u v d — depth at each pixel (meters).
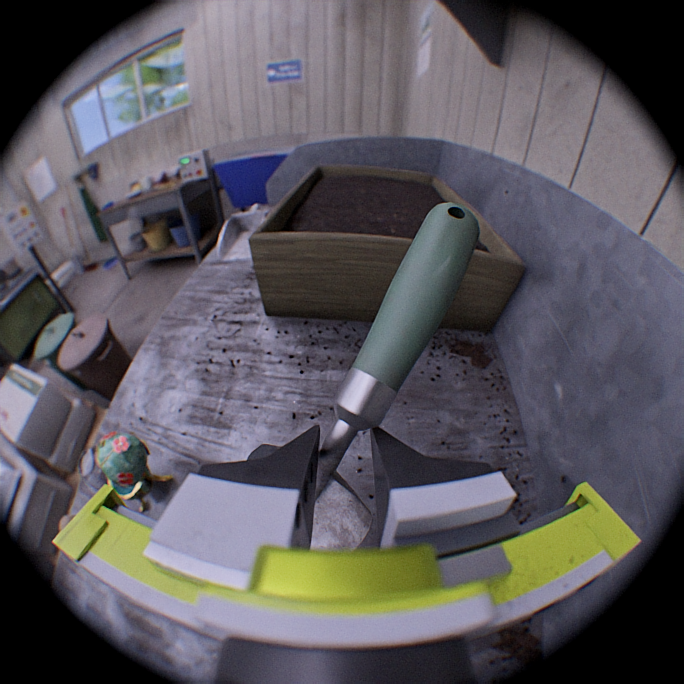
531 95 0.208
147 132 1.384
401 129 1.441
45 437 0.553
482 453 0.292
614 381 0.151
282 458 0.083
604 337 0.171
